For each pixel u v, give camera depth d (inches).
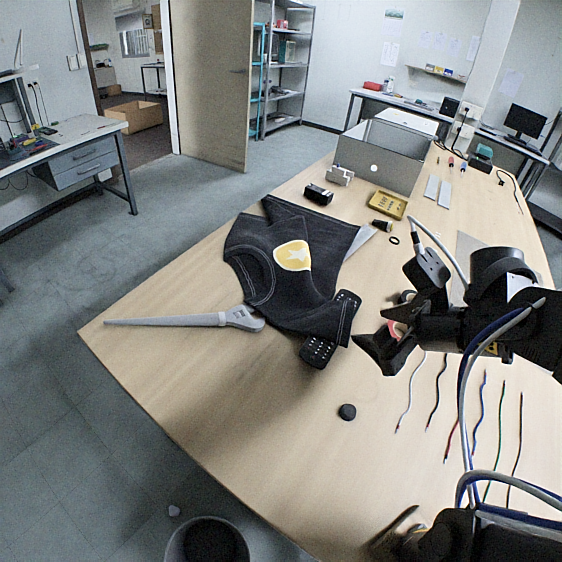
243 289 21.04
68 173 64.53
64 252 76.41
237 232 25.71
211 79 92.05
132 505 34.54
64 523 31.56
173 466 39.08
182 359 17.06
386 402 14.50
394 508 10.37
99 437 41.85
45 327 57.77
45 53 62.67
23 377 48.82
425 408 13.93
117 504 34.48
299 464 12.50
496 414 12.84
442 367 15.73
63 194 91.37
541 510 8.04
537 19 54.88
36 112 70.24
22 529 29.82
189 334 18.38
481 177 39.83
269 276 21.07
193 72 94.60
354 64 123.22
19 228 83.49
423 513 9.58
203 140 112.65
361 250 24.40
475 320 8.99
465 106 44.22
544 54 60.88
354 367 16.31
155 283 21.70
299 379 15.95
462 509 6.71
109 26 216.96
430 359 16.25
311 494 11.40
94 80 78.41
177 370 16.52
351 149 33.87
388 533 9.33
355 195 31.83
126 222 86.31
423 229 9.99
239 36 75.50
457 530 6.04
